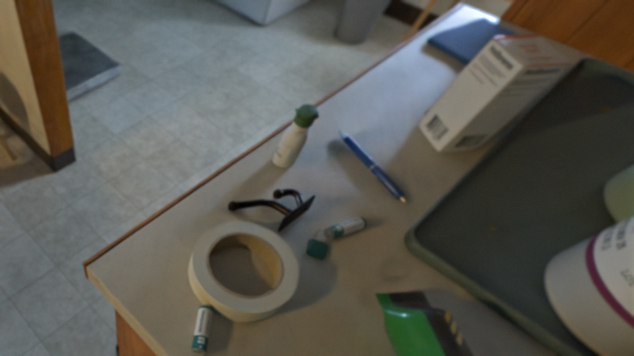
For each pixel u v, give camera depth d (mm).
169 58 2133
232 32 2270
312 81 2028
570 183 451
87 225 1540
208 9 2406
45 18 1153
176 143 1784
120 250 406
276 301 348
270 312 352
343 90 547
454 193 442
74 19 2343
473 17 649
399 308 337
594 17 571
